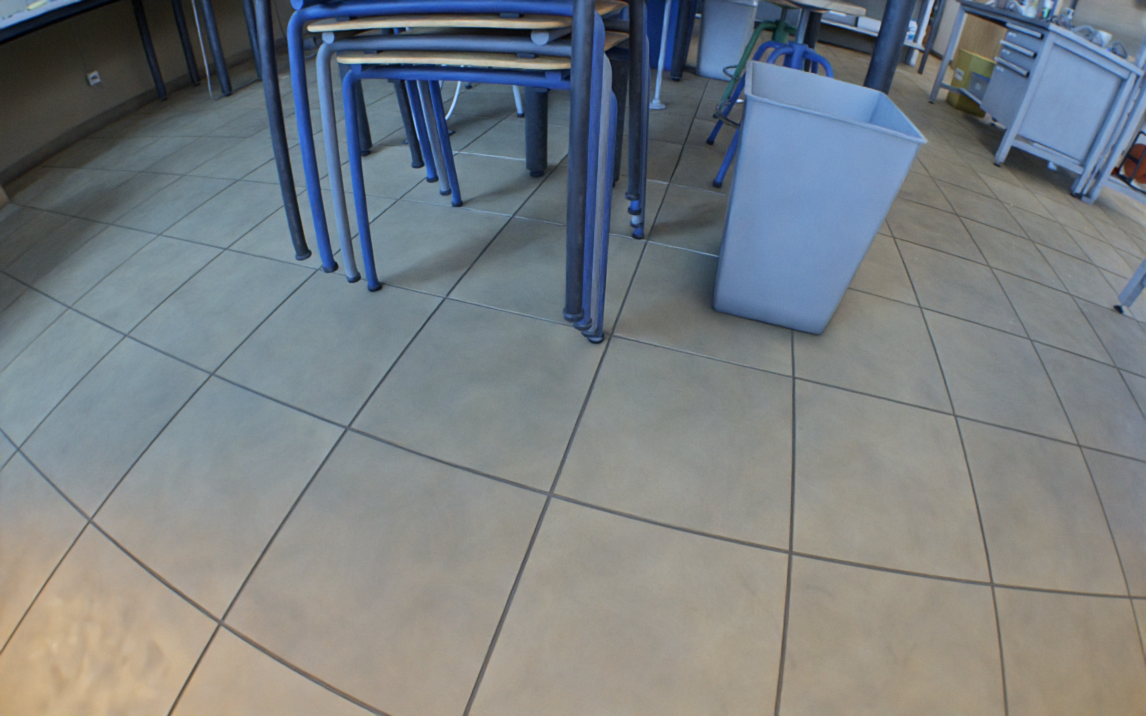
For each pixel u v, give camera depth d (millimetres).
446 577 545
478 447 685
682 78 2293
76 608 409
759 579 566
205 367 744
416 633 491
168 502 554
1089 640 462
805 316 882
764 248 807
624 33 728
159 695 372
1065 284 1187
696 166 1444
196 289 899
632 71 688
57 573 432
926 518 628
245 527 551
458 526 595
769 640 509
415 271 975
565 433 714
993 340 946
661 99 1964
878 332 931
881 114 785
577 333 869
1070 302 1113
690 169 1423
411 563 552
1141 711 367
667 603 541
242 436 653
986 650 478
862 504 646
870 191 677
